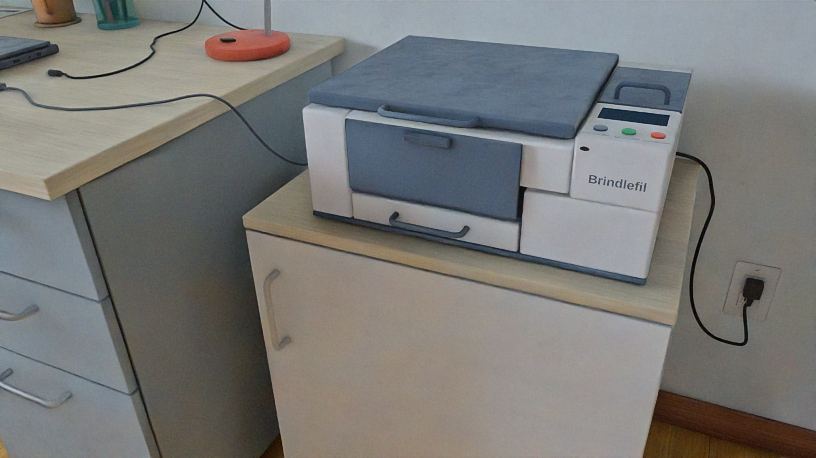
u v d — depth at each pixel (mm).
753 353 1222
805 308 1140
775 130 1024
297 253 931
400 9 1188
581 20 1066
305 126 861
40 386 1018
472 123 748
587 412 848
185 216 944
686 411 1330
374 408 1025
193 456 1074
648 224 727
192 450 1068
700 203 1129
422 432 1004
